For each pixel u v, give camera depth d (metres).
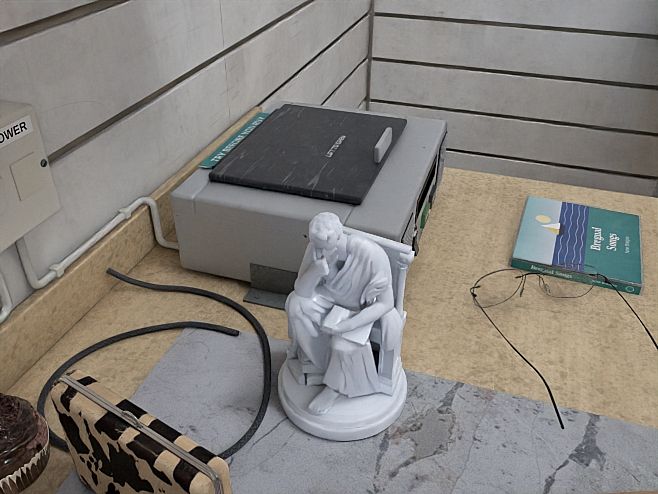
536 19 1.249
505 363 0.498
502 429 0.440
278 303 0.557
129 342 0.516
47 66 0.469
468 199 0.727
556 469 0.412
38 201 0.445
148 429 0.327
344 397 0.443
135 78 0.579
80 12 0.510
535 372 0.489
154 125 0.624
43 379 0.480
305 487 0.399
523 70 1.310
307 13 0.987
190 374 0.484
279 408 0.455
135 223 0.595
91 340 0.518
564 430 0.439
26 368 0.485
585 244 0.628
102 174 0.557
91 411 0.338
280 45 0.904
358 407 0.436
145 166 0.622
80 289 0.532
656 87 1.256
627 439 0.433
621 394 0.470
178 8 0.627
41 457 0.402
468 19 1.292
